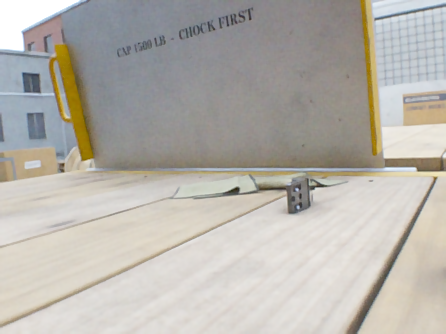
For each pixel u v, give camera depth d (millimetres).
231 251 341
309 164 839
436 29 3600
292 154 858
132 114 1143
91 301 261
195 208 540
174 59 988
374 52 691
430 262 276
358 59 722
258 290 257
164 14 969
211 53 915
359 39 711
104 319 233
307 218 436
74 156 6419
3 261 363
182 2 926
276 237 372
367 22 652
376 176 699
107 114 1213
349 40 722
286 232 387
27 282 304
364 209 458
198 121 996
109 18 1091
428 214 407
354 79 736
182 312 234
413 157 955
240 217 465
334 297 238
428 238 330
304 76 793
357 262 292
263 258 317
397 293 233
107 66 1151
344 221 412
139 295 264
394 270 269
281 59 813
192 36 935
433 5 3451
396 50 3848
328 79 765
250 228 412
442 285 237
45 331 222
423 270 263
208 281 279
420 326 193
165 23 974
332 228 389
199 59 941
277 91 838
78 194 782
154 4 979
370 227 382
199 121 994
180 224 455
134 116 1140
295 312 223
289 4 772
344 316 213
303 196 477
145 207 580
